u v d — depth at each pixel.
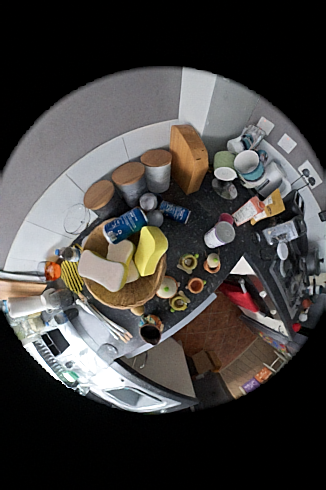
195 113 0.198
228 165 0.291
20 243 0.168
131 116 0.176
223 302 1.149
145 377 0.269
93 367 0.250
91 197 0.276
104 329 0.320
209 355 0.874
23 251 0.191
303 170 0.177
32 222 0.185
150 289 0.294
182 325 0.387
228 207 0.448
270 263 0.382
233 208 0.448
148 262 0.269
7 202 0.078
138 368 0.322
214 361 0.733
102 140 0.197
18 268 0.185
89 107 0.089
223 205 0.450
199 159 0.294
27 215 0.157
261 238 0.413
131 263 0.325
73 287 0.351
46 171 0.142
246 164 0.270
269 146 0.283
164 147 0.364
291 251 0.389
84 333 0.305
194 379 0.785
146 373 0.312
